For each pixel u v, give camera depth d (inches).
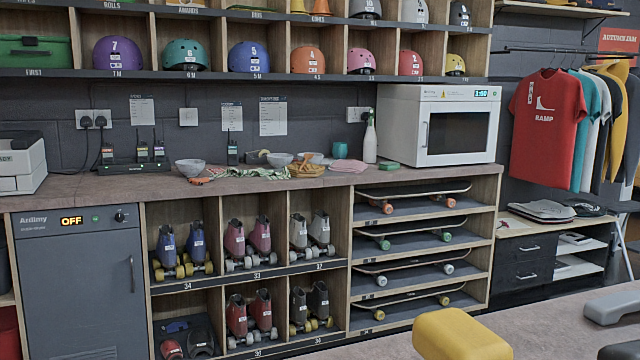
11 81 78.43
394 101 96.80
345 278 90.12
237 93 93.38
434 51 97.86
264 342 89.00
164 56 79.38
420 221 103.04
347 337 92.18
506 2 101.93
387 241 94.77
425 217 93.38
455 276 101.73
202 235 79.44
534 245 113.94
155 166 84.66
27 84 79.40
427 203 102.26
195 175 81.94
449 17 97.36
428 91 88.59
